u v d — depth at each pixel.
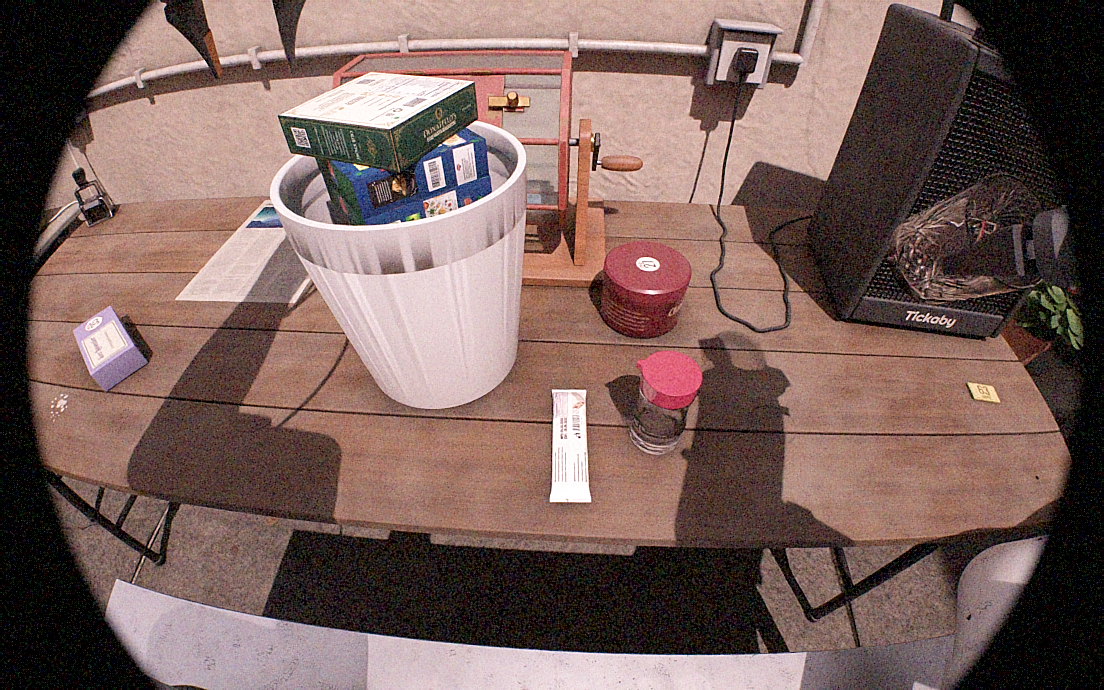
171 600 0.517
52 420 0.543
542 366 0.628
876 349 0.653
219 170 1.004
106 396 0.579
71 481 1.231
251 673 0.469
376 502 0.490
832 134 0.881
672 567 1.136
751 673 0.482
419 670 0.486
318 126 0.368
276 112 0.905
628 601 1.079
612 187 1.003
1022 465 0.507
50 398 0.571
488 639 1.018
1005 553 0.356
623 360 0.636
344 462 0.523
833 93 0.823
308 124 0.371
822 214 0.772
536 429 0.557
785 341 0.664
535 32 0.788
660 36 0.781
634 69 0.826
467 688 0.475
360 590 1.086
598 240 0.811
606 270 0.632
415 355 0.483
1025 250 0.204
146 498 1.223
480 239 0.406
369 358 0.513
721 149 0.926
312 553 1.145
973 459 0.519
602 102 0.874
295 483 0.502
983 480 0.498
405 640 0.508
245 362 0.629
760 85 0.792
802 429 0.557
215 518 1.198
